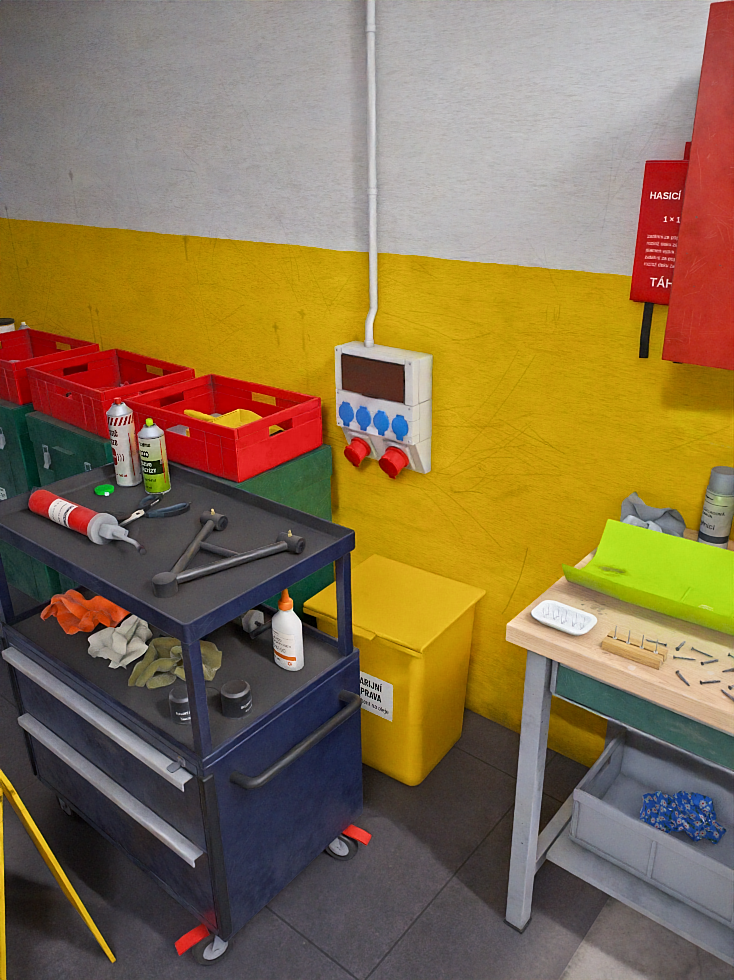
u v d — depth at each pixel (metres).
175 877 1.832
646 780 2.105
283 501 2.429
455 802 2.316
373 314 2.366
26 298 3.699
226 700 1.685
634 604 1.631
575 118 1.836
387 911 1.992
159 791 1.735
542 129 1.893
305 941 1.921
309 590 2.641
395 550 2.672
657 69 1.693
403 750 2.324
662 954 1.877
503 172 1.991
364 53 2.136
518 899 1.900
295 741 1.787
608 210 1.855
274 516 1.929
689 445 1.912
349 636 1.854
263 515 1.937
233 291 2.772
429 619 2.229
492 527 2.376
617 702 1.555
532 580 2.344
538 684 1.643
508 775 2.411
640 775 2.112
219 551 1.725
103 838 2.214
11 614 2.020
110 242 3.140
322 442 2.730
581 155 1.854
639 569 1.773
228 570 1.691
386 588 2.386
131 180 2.934
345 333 2.502
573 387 2.058
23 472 3.054
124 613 2.040
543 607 1.616
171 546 1.795
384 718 2.320
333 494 2.779
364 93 2.176
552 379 2.090
